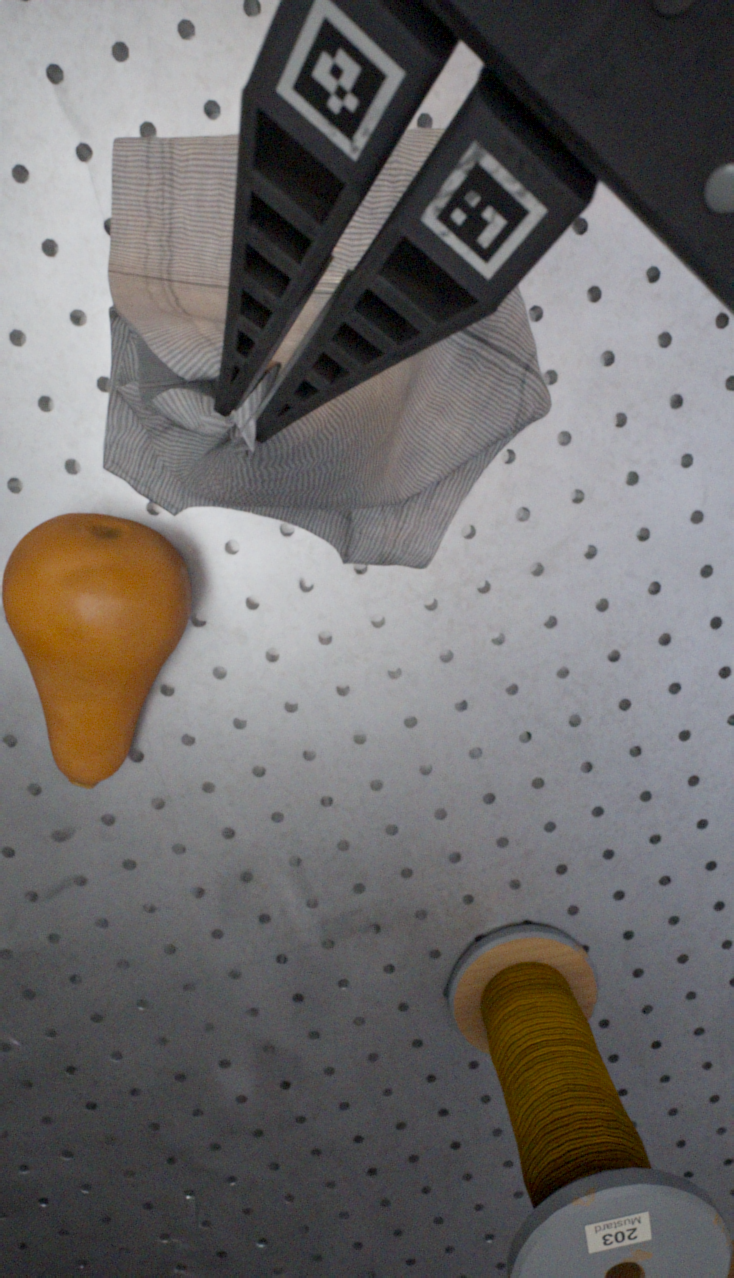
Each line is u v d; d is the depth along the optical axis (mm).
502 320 298
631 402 329
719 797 388
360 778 369
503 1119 438
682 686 369
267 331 152
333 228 128
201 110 286
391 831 384
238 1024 405
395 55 105
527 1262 263
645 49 93
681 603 357
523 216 116
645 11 90
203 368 184
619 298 316
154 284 265
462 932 399
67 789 359
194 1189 434
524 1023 356
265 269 145
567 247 309
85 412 313
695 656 365
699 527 347
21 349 304
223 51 281
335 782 369
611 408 329
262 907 385
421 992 408
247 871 379
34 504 321
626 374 325
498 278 126
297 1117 430
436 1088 428
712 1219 264
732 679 370
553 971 393
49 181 289
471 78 290
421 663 355
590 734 372
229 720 356
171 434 307
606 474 337
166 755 358
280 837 375
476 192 116
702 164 100
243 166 124
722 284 112
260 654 348
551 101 100
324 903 388
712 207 103
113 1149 422
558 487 337
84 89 281
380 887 388
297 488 245
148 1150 424
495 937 394
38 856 368
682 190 103
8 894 372
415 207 121
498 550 343
